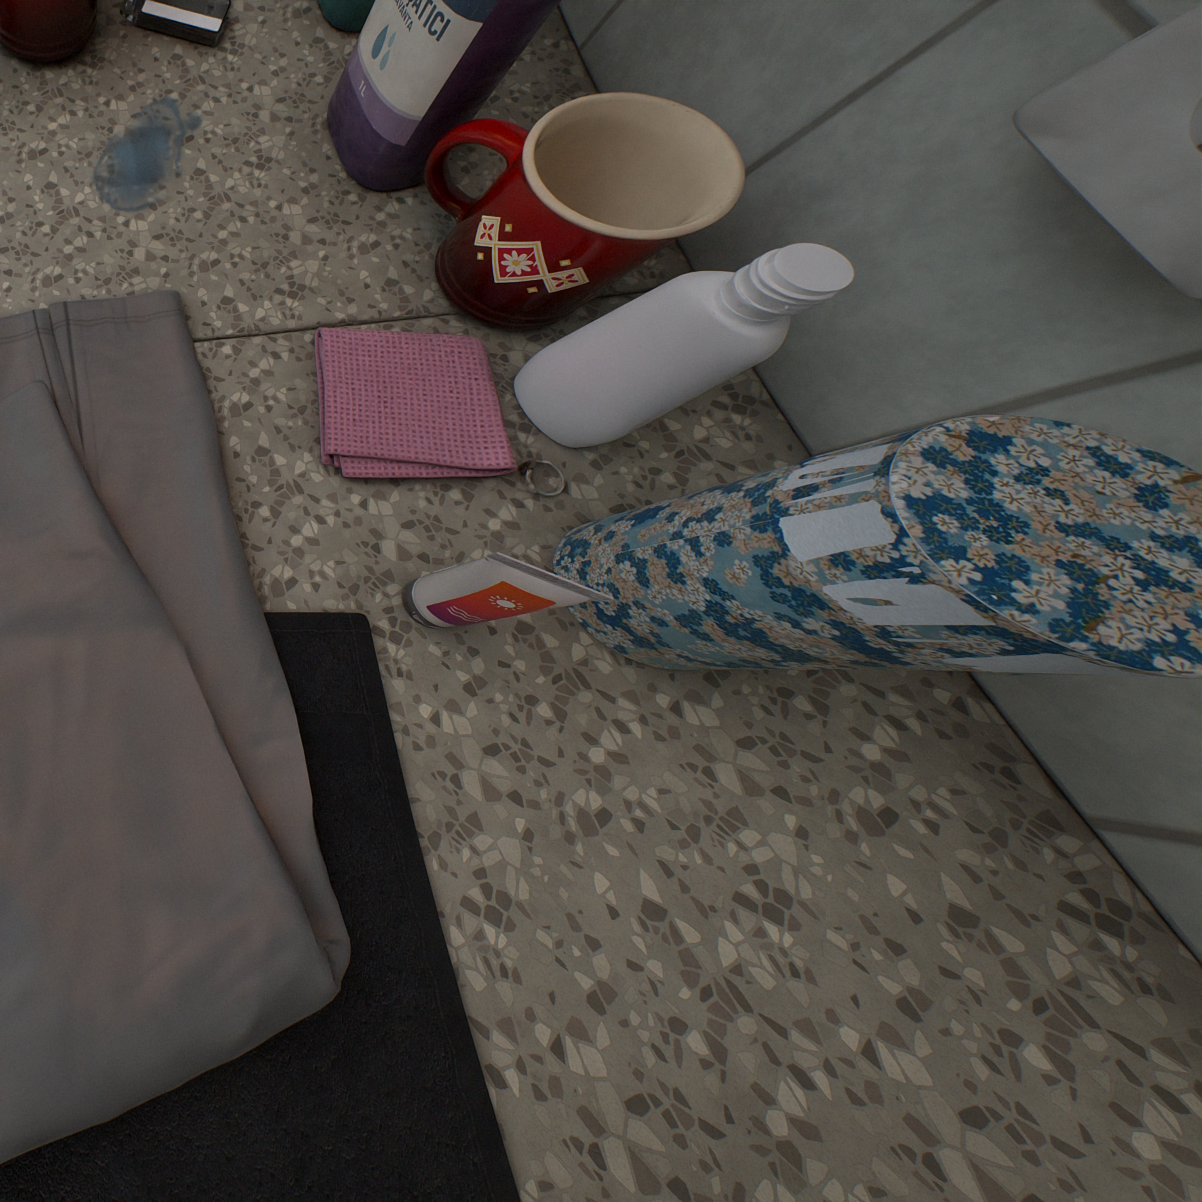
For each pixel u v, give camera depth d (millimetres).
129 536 372
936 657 255
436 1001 305
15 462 381
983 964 324
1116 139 285
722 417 411
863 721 354
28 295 438
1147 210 281
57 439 378
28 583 348
